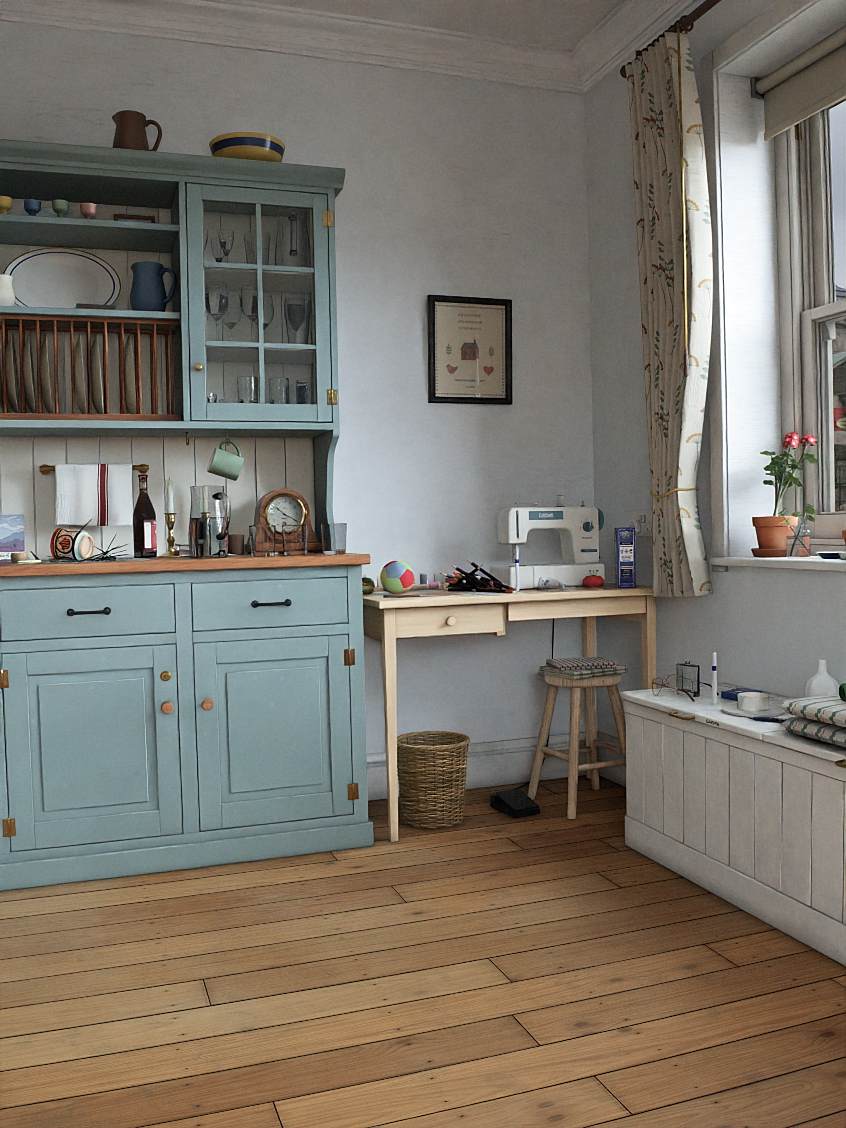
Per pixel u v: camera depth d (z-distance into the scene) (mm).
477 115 3571
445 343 3536
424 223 3513
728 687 2940
